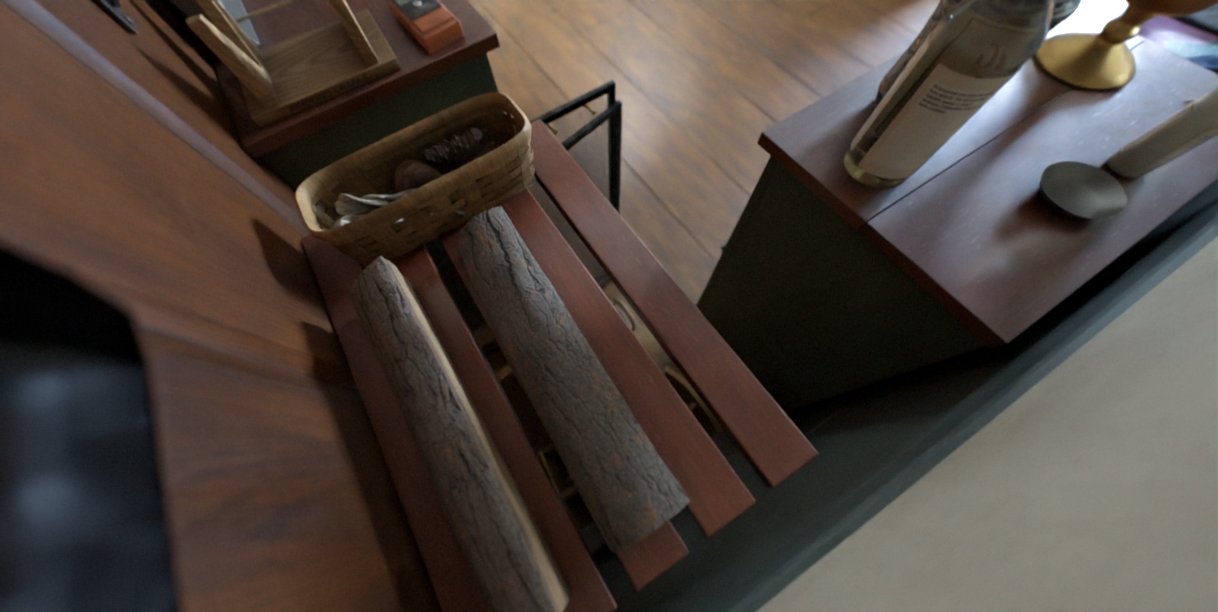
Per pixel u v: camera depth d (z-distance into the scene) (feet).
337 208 1.526
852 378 2.292
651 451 1.142
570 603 1.155
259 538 0.776
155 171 1.112
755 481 2.272
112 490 0.402
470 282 1.607
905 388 2.066
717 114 5.437
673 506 1.074
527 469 1.309
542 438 3.876
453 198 1.565
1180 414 0.748
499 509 1.048
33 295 0.368
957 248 1.528
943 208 1.602
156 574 0.392
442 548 1.233
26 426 0.377
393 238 1.559
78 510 0.373
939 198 1.622
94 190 0.881
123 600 0.363
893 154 1.490
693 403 2.895
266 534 0.795
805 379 2.734
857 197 1.650
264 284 1.301
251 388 0.983
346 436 1.245
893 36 5.832
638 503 1.082
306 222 1.411
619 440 1.144
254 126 1.776
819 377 2.575
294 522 0.875
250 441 0.888
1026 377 1.241
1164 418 0.764
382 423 1.401
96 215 0.849
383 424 1.399
